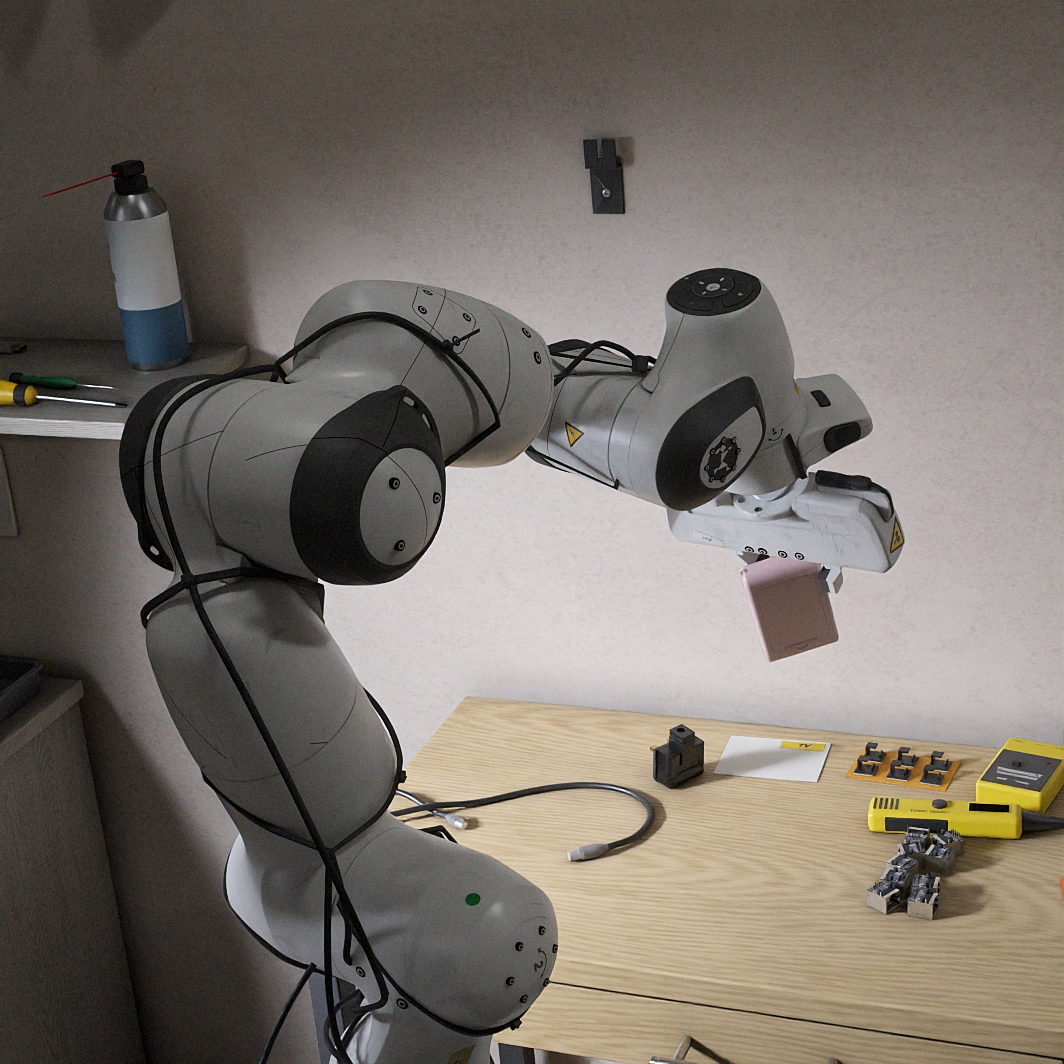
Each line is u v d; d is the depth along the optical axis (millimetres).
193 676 1177
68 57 2156
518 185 2028
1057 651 2012
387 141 2061
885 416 1983
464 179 2047
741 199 1951
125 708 2474
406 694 2315
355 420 1154
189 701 1190
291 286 2166
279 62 2071
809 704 2134
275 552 1174
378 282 1250
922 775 2012
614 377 1516
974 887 1823
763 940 1775
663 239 1995
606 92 1959
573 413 1520
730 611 2126
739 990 1723
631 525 2129
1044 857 1859
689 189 1966
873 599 2062
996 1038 1649
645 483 1491
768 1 1870
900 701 2095
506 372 1285
